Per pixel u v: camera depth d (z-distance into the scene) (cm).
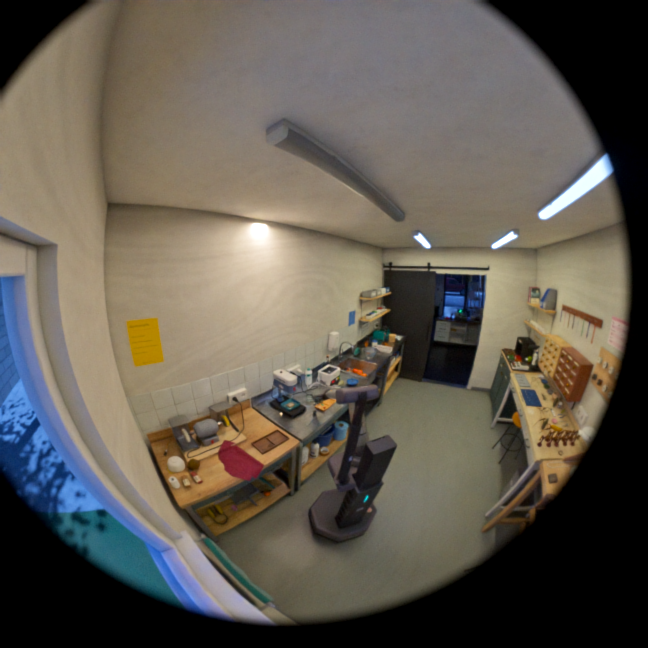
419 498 86.6
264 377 169.1
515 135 21.7
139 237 97.4
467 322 401.1
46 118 5.7
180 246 116.8
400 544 45.1
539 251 140.4
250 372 158.3
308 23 14.0
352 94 31.6
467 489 69.1
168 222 109.7
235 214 142.1
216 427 108.8
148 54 14.5
